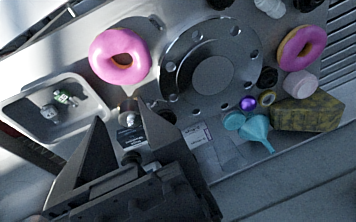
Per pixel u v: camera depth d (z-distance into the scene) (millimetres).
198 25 319
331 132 540
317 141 538
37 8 247
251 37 357
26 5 242
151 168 529
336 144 515
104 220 98
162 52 353
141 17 311
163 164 118
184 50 341
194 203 107
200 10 326
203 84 395
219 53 360
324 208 432
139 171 106
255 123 520
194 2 316
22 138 1274
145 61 319
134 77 332
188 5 317
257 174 540
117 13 299
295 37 370
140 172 107
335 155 500
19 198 511
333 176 473
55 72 332
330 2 376
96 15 294
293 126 524
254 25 366
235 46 359
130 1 293
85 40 312
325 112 457
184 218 111
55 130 397
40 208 560
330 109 450
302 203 452
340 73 513
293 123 516
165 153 114
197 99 416
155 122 131
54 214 110
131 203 98
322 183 472
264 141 507
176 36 329
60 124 396
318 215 428
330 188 451
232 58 373
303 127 510
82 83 325
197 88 398
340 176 467
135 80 338
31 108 359
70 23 293
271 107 515
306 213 438
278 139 567
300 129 524
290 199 466
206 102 428
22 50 299
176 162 107
